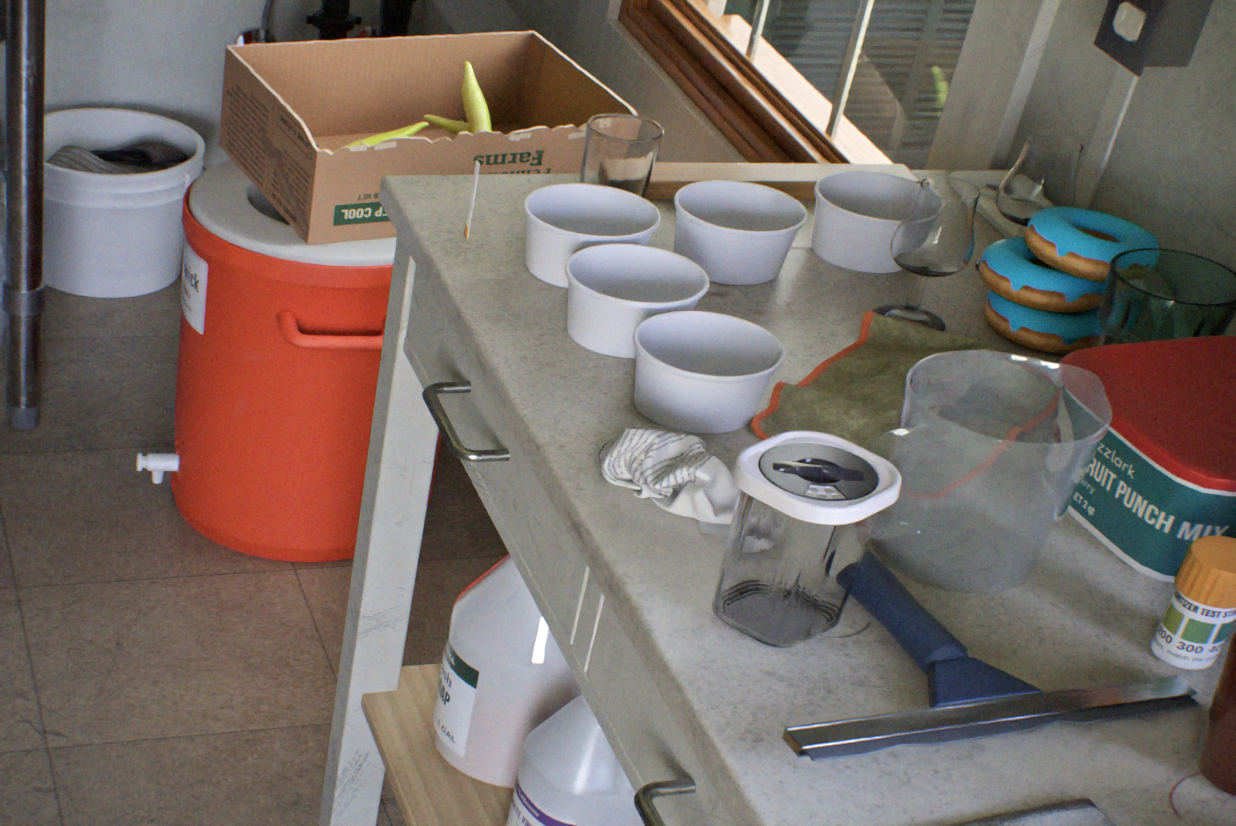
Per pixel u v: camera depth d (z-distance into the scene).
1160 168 1.707
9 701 2.303
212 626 2.460
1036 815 1.121
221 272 2.360
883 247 1.656
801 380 1.509
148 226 3.034
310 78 2.501
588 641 1.387
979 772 1.154
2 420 2.782
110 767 2.232
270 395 2.427
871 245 1.655
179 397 2.543
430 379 1.697
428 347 1.696
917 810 1.121
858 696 1.199
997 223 1.772
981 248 1.739
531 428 1.408
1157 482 1.304
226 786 2.229
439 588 2.580
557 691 1.852
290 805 2.216
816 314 1.601
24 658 2.369
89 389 2.874
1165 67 1.691
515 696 1.856
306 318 2.355
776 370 1.517
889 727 1.144
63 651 2.388
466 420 1.612
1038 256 1.562
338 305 2.346
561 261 1.569
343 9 2.948
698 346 1.478
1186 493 1.291
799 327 1.579
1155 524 1.318
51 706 2.304
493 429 1.549
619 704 1.340
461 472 2.810
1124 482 1.333
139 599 2.487
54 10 3.080
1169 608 1.253
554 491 1.367
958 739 1.152
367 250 2.328
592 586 1.372
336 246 2.327
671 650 1.215
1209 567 1.213
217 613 2.483
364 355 2.399
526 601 1.828
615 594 1.275
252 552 2.584
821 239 1.678
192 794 2.212
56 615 2.442
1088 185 1.795
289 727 2.323
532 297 1.568
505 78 2.615
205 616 2.475
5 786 2.188
